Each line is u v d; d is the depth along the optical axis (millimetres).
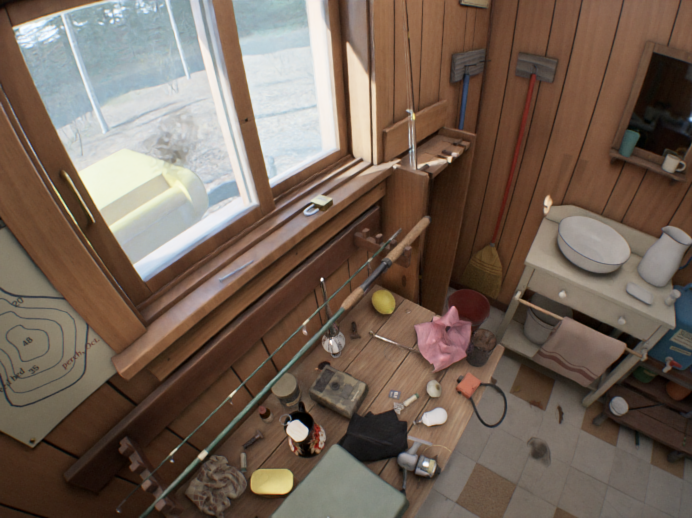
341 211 806
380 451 755
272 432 819
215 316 591
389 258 789
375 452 754
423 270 1666
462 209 1276
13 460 331
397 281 1177
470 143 1084
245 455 763
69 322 371
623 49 916
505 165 1530
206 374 627
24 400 333
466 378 894
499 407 1630
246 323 677
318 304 941
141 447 533
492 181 1629
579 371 1383
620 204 1265
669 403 1352
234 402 780
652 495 1168
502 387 1715
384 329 1063
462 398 873
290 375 843
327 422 840
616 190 1245
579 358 1314
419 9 746
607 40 933
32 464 361
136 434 514
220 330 650
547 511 1219
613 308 1161
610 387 1473
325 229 781
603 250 1318
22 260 294
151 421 538
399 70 797
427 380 922
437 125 1062
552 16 1000
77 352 393
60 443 402
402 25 722
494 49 1221
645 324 1096
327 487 559
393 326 1070
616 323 1186
